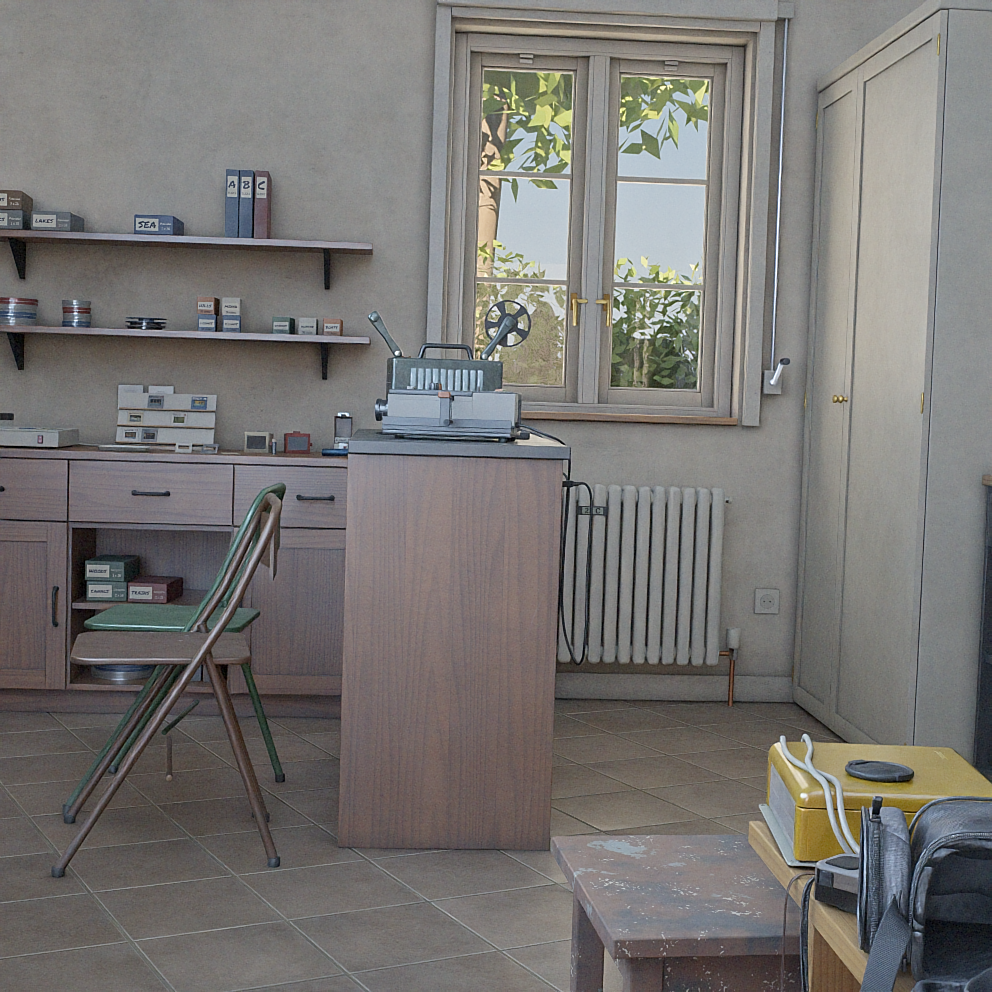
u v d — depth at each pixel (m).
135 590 4.883
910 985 1.487
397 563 3.508
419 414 3.690
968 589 4.208
